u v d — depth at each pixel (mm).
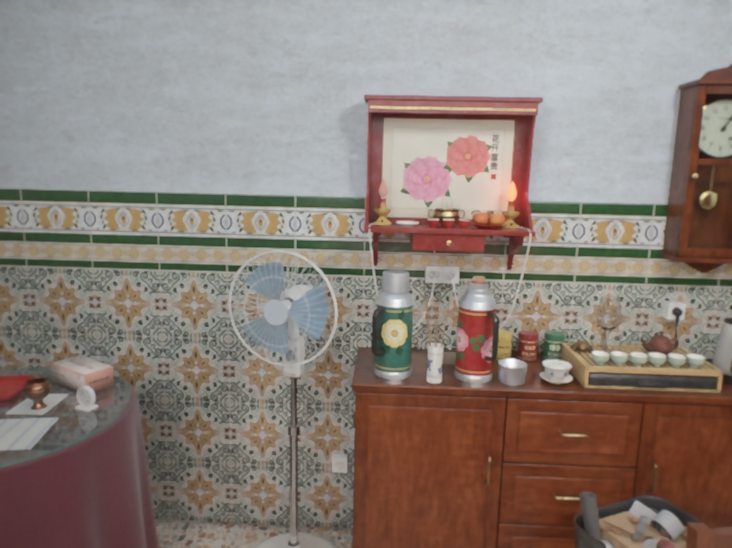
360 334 2384
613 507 1882
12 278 2410
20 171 2339
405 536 2058
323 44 2200
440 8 2159
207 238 2343
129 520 1905
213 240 2343
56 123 2299
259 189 2308
